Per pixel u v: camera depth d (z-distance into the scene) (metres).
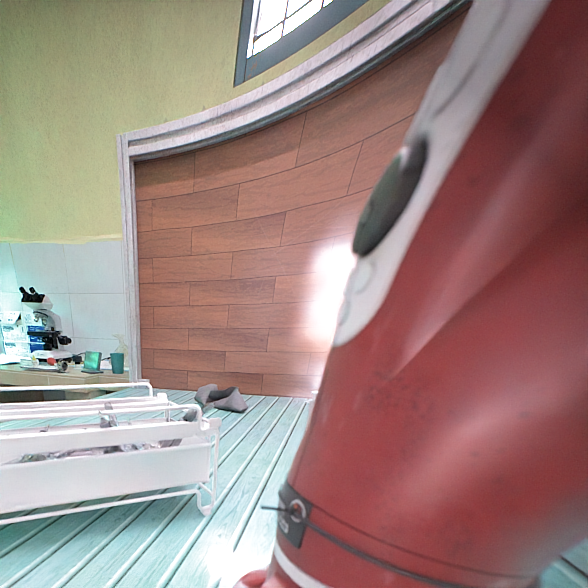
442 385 0.189
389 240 0.203
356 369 0.217
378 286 0.206
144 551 0.449
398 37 1.061
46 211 2.307
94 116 2.051
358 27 1.077
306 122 1.157
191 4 1.817
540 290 0.176
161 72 1.896
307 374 1.340
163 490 0.615
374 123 1.117
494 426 0.182
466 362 0.185
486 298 0.184
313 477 0.247
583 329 0.171
